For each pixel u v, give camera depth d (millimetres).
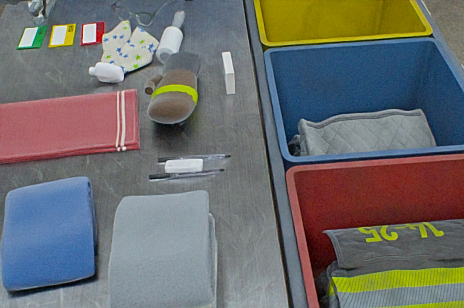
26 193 1070
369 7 2149
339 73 1737
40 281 969
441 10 3356
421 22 1762
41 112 1326
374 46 1682
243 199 1115
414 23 1821
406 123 1572
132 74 1439
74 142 1242
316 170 1310
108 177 1174
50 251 983
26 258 975
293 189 1265
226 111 1316
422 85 1774
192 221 943
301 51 1678
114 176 1176
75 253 984
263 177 1156
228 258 1013
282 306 939
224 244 1036
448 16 3304
